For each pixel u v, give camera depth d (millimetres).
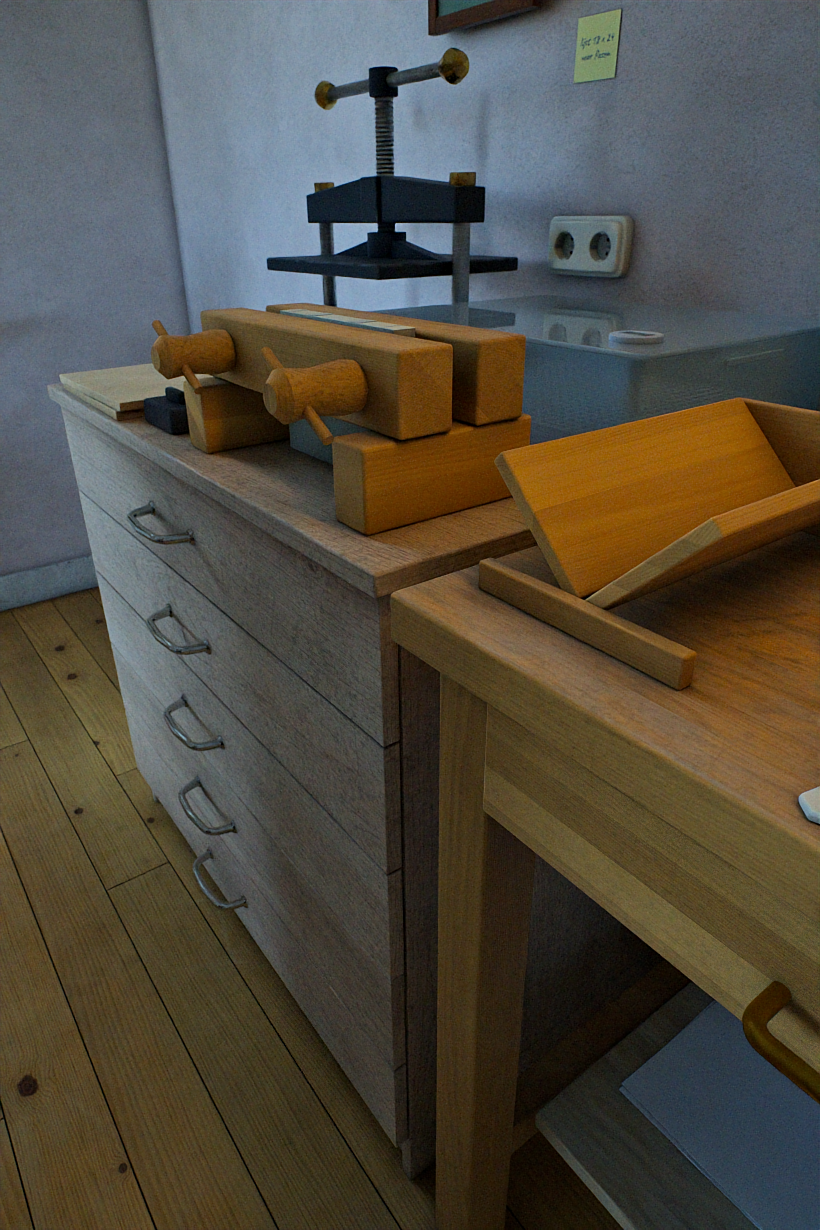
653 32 1019
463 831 621
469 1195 824
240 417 884
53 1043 1169
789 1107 842
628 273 1149
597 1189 782
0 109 2019
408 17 1362
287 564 729
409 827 733
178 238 2386
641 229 1112
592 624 473
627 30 1047
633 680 445
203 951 1312
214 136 2031
